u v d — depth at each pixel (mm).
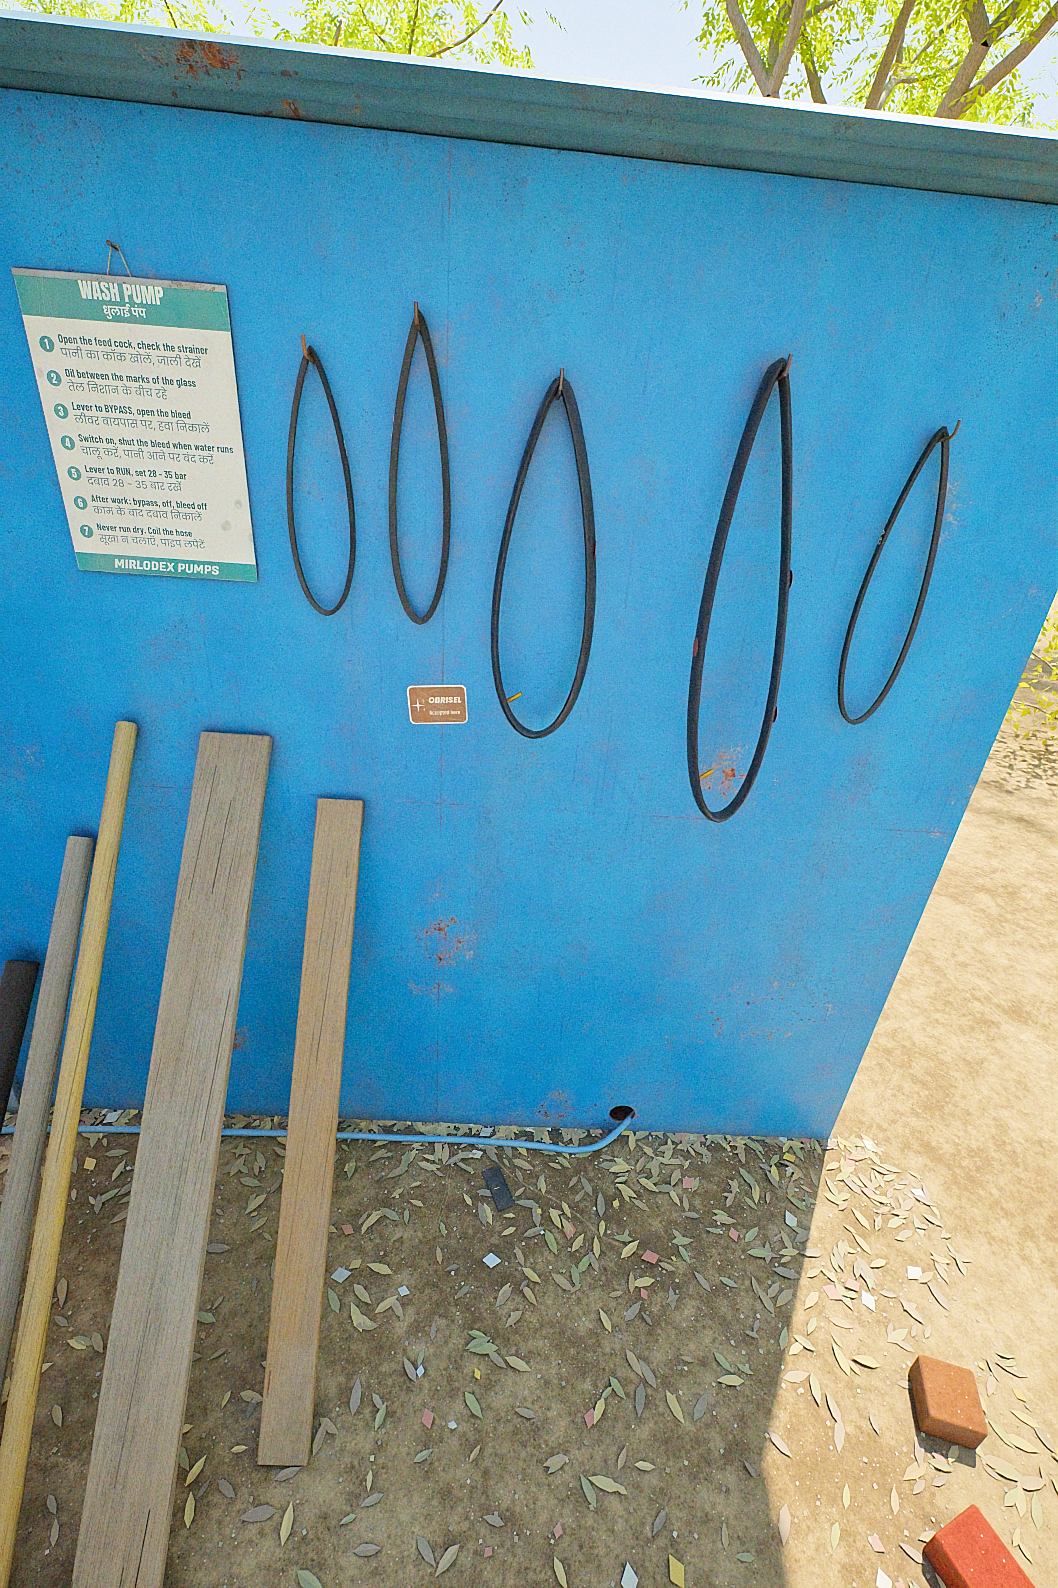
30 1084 1335
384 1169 1780
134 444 1118
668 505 1173
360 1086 1833
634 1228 1695
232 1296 1509
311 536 1193
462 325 1053
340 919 1385
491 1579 1172
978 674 1313
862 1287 1613
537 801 1437
